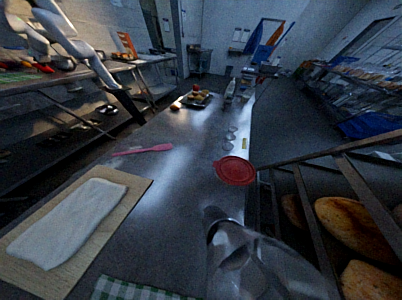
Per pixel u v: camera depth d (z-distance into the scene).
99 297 0.188
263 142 1.687
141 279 0.207
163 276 0.212
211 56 3.870
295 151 1.612
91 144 1.341
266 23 2.842
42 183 0.982
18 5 0.785
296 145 1.713
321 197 0.371
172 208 0.294
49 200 0.280
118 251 0.229
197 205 0.305
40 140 1.048
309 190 0.385
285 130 1.987
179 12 2.209
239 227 0.189
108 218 0.258
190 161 0.407
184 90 2.877
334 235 0.281
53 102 0.776
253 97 2.404
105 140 1.408
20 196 0.898
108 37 1.329
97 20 1.183
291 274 0.330
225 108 0.645
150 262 0.223
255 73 1.575
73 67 0.847
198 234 0.261
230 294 0.204
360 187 0.247
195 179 0.359
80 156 1.210
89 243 0.226
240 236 0.186
